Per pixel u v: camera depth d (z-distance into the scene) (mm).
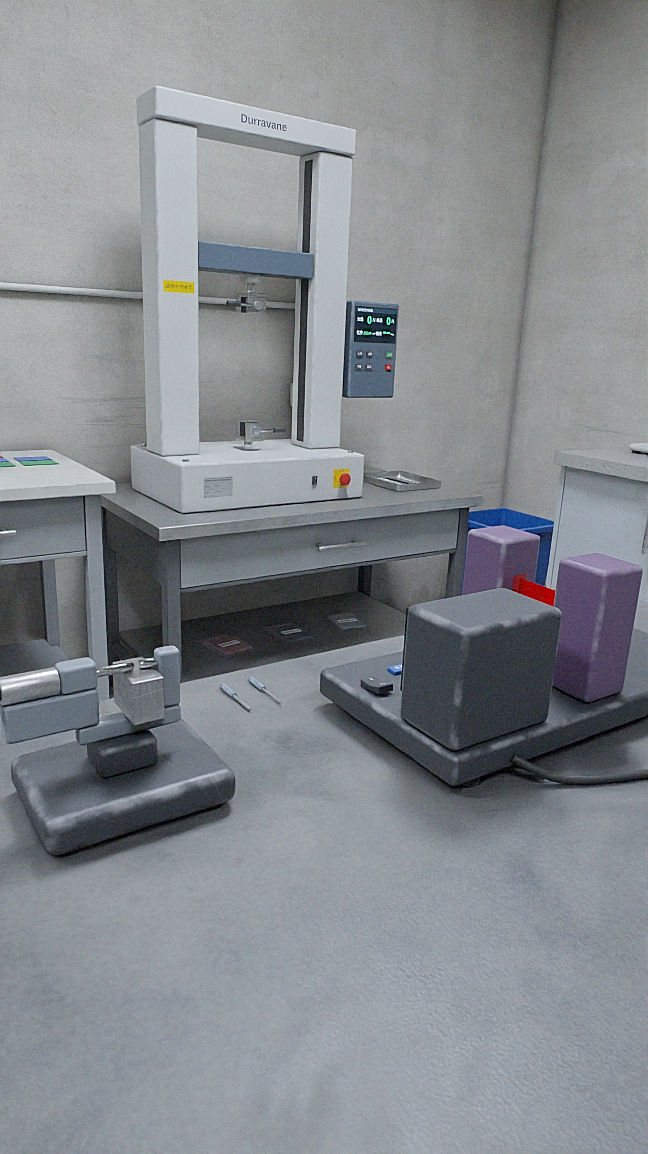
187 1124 326
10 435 2340
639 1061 364
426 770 603
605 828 540
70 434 2437
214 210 2498
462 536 2656
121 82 2249
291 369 2807
